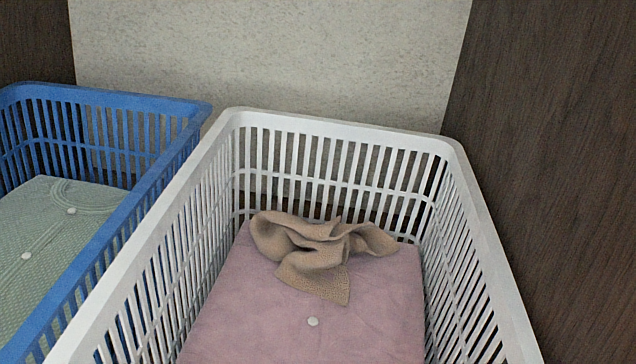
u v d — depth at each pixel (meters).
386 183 0.649
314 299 0.515
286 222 0.566
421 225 0.663
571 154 0.329
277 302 0.508
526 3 0.454
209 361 0.432
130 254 0.353
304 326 0.480
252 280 0.535
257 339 0.460
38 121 0.671
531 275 0.366
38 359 0.302
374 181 0.650
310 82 0.785
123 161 0.918
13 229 0.539
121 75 0.822
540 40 0.410
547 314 0.327
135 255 0.352
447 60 0.734
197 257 0.524
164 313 0.430
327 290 0.529
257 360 0.438
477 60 0.618
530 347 0.308
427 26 0.711
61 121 0.811
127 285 0.341
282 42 0.756
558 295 0.316
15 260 0.493
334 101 0.797
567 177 0.330
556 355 0.303
